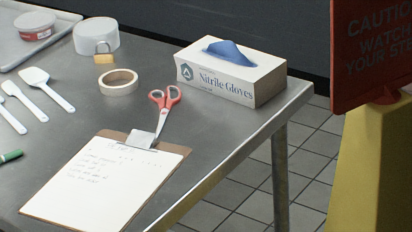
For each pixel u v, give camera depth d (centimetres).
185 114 177.5
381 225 152.4
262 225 277.9
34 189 157.7
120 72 192.8
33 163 165.6
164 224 148.3
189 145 166.9
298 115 336.9
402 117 145.1
